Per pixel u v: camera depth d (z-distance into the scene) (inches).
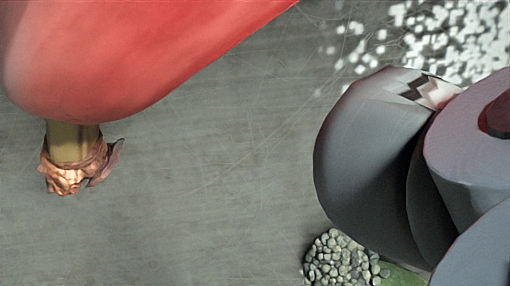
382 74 3.52
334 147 3.32
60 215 8.35
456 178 2.58
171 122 7.64
